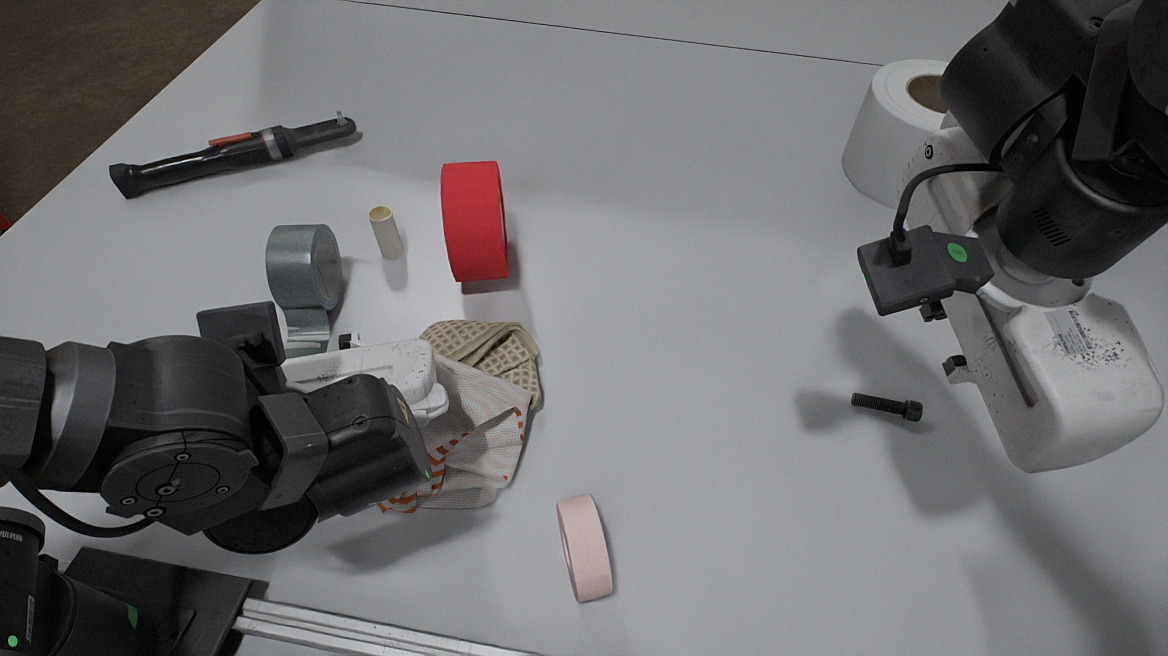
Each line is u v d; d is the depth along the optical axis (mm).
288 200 705
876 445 541
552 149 779
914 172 391
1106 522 506
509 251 668
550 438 534
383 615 444
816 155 790
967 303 359
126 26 2617
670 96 860
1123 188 249
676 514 497
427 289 632
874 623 453
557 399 558
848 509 505
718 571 471
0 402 207
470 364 538
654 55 925
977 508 509
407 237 676
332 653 429
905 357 600
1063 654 444
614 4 927
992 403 352
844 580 470
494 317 613
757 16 906
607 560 413
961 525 500
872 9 872
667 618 450
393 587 456
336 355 435
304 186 721
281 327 596
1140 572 482
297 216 690
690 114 835
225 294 619
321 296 574
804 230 704
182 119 790
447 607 449
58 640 325
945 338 616
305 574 460
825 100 867
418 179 735
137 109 2267
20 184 2002
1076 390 289
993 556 485
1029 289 320
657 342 601
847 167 761
